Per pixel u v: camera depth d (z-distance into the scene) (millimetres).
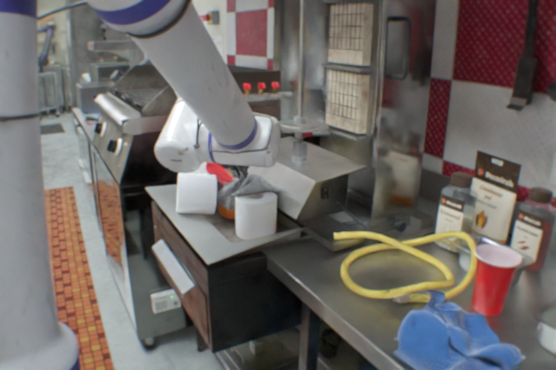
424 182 1474
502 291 816
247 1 2400
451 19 1274
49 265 487
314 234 1145
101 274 2543
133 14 431
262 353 1635
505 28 1122
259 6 2291
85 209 3498
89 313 2160
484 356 667
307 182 1127
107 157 1860
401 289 858
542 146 1086
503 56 1144
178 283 1149
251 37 2420
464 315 811
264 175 1287
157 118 1604
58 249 2809
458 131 1324
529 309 854
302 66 1180
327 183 1218
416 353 724
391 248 1126
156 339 2004
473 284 867
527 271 1004
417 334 740
